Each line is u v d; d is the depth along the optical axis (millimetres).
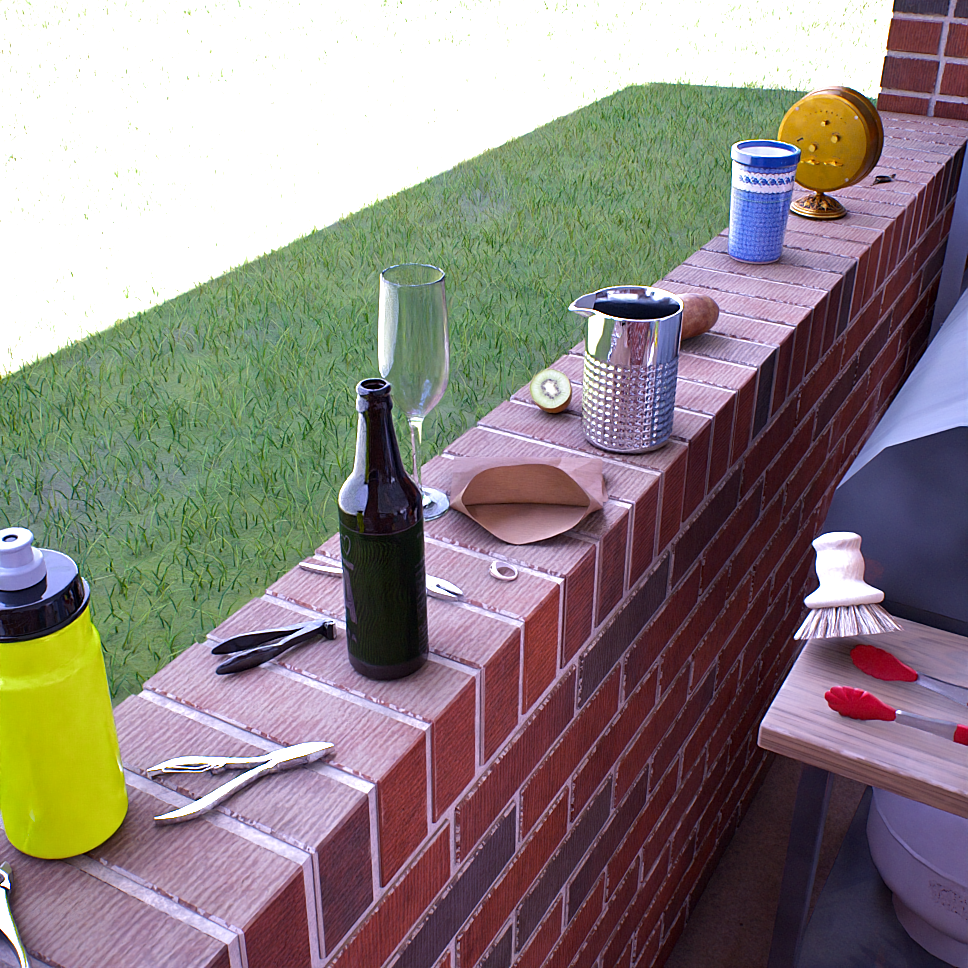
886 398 2191
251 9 12774
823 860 1928
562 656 1065
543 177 5917
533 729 1042
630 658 1234
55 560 706
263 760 821
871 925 1670
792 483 1688
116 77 9412
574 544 1068
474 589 1007
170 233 5364
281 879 743
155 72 8862
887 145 2233
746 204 1646
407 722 871
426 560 1044
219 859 756
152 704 881
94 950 696
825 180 1841
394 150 6608
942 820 1481
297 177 6010
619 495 1141
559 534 1082
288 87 8450
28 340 4199
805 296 1582
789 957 1402
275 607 985
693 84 7623
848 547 1048
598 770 1235
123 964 688
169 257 5020
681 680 1430
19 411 3708
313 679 911
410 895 903
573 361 1402
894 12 2383
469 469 1143
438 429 3436
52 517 3079
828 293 1607
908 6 2364
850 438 1983
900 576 1112
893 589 1121
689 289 1599
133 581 2822
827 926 1669
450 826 946
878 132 1800
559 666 1070
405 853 878
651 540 1200
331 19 11828
